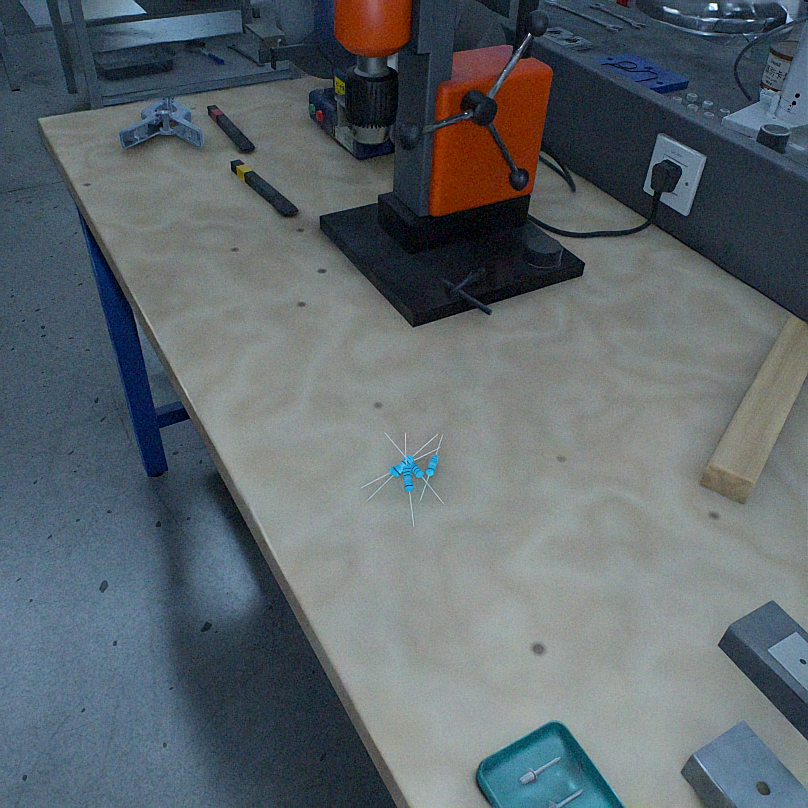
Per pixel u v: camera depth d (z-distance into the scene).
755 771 0.532
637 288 1.024
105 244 1.050
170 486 1.857
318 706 1.470
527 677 0.608
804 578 0.690
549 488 0.756
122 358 1.623
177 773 1.369
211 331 0.917
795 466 0.793
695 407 0.853
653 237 1.125
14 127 3.289
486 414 0.831
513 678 0.607
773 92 1.575
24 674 1.492
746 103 1.667
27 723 1.422
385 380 0.865
